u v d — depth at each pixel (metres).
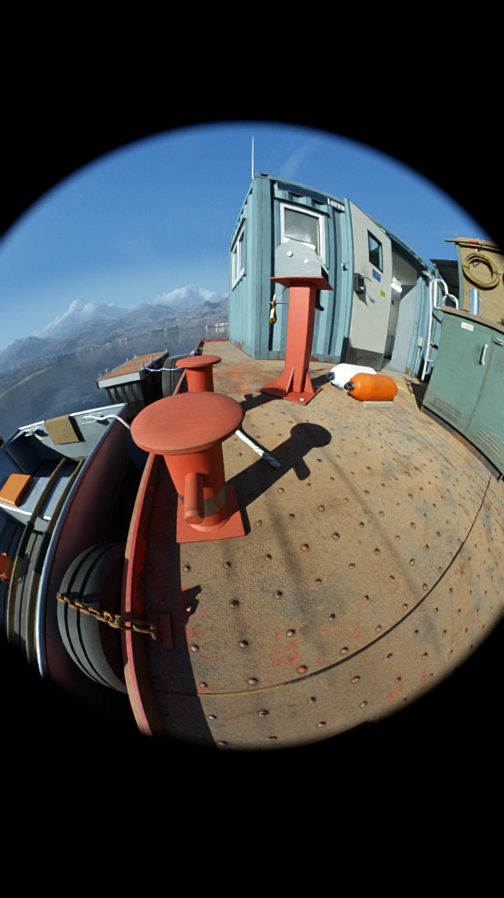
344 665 0.084
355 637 0.127
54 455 1.081
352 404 0.887
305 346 0.792
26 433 0.852
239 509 0.370
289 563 0.275
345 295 1.446
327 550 0.289
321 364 1.785
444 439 0.608
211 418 0.211
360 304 1.223
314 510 0.373
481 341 0.269
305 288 0.630
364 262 0.948
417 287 1.320
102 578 0.233
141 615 0.160
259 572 0.263
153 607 0.186
